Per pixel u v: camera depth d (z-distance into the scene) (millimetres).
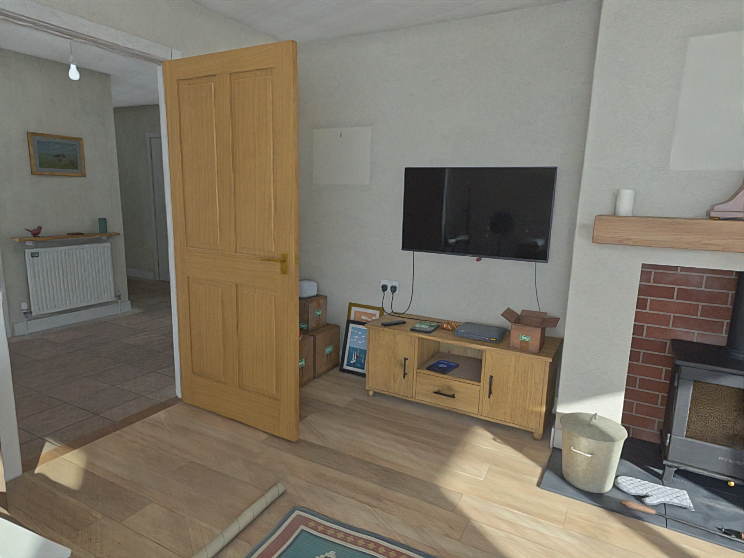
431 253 3258
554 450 2558
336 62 3387
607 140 2258
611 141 2250
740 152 2033
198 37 2846
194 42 2826
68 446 2507
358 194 3465
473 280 3143
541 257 2829
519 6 2721
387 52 3191
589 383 2464
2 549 1383
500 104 2893
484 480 2293
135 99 6035
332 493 2163
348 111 3400
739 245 1929
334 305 3722
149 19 2567
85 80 4529
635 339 2645
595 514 2080
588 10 2604
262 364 2614
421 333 2925
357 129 3388
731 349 2244
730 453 2154
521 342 2655
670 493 2182
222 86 2451
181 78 2595
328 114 3484
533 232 2828
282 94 2263
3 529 1460
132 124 6621
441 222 3097
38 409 2908
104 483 2206
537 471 2381
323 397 3151
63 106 4388
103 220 4720
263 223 2455
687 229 2002
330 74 3425
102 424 2740
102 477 2250
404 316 3314
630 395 2701
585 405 2490
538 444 2637
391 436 2675
